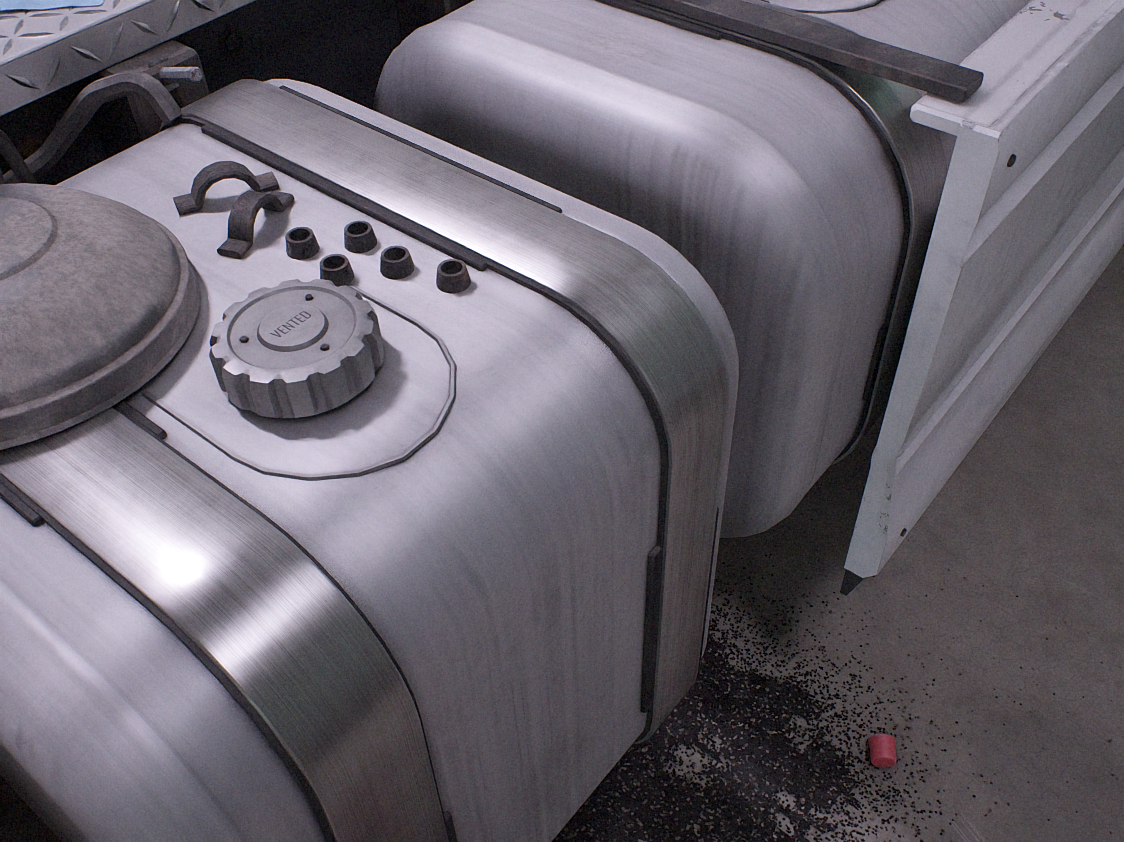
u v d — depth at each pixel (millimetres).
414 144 963
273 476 693
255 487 687
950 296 1089
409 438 717
